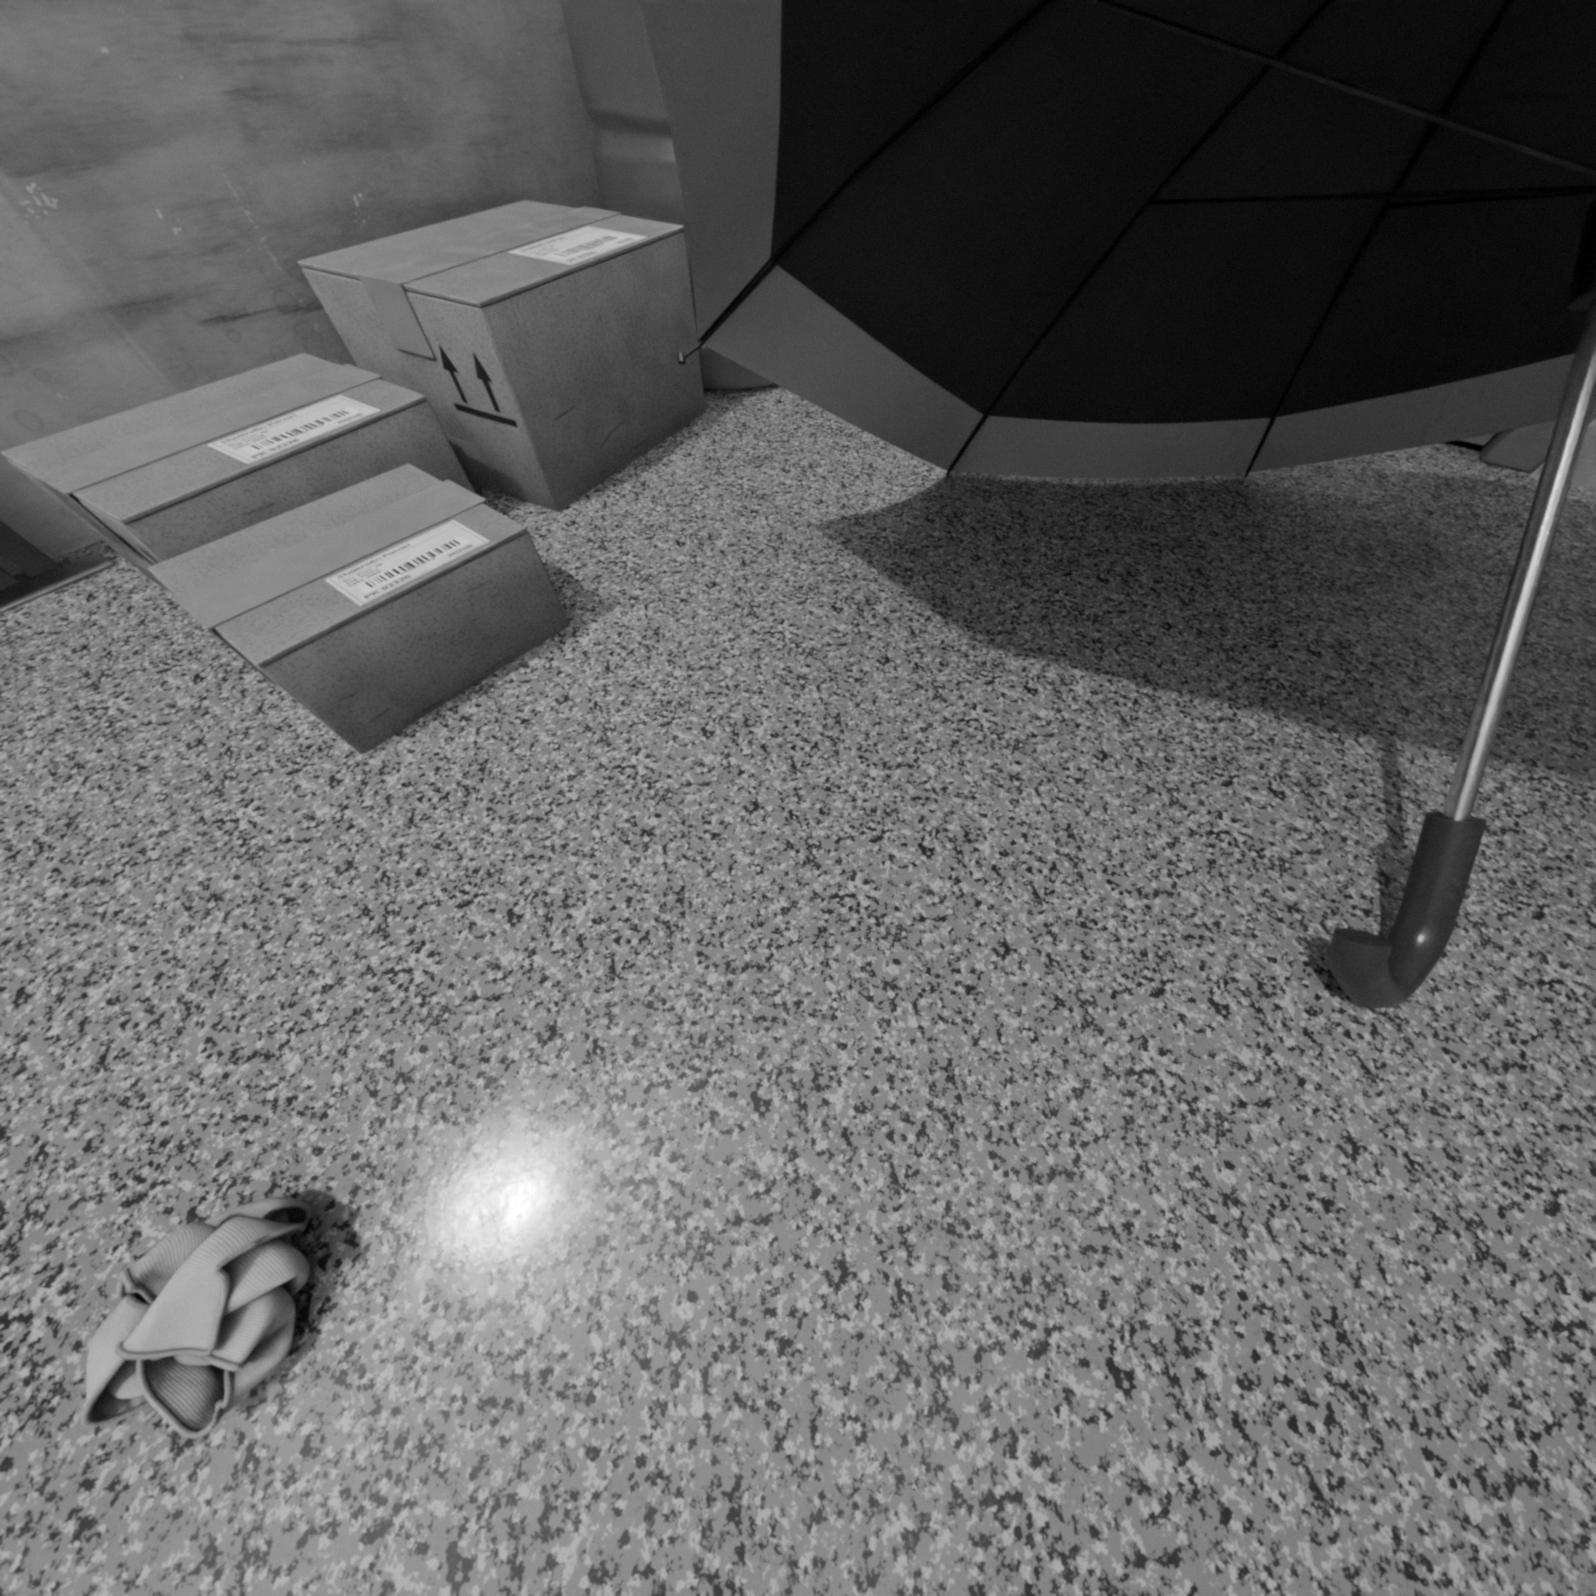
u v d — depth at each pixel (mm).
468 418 524
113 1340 207
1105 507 591
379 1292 236
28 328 446
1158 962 320
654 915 331
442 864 348
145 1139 265
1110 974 315
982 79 304
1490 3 309
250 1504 203
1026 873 350
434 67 554
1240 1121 276
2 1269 239
